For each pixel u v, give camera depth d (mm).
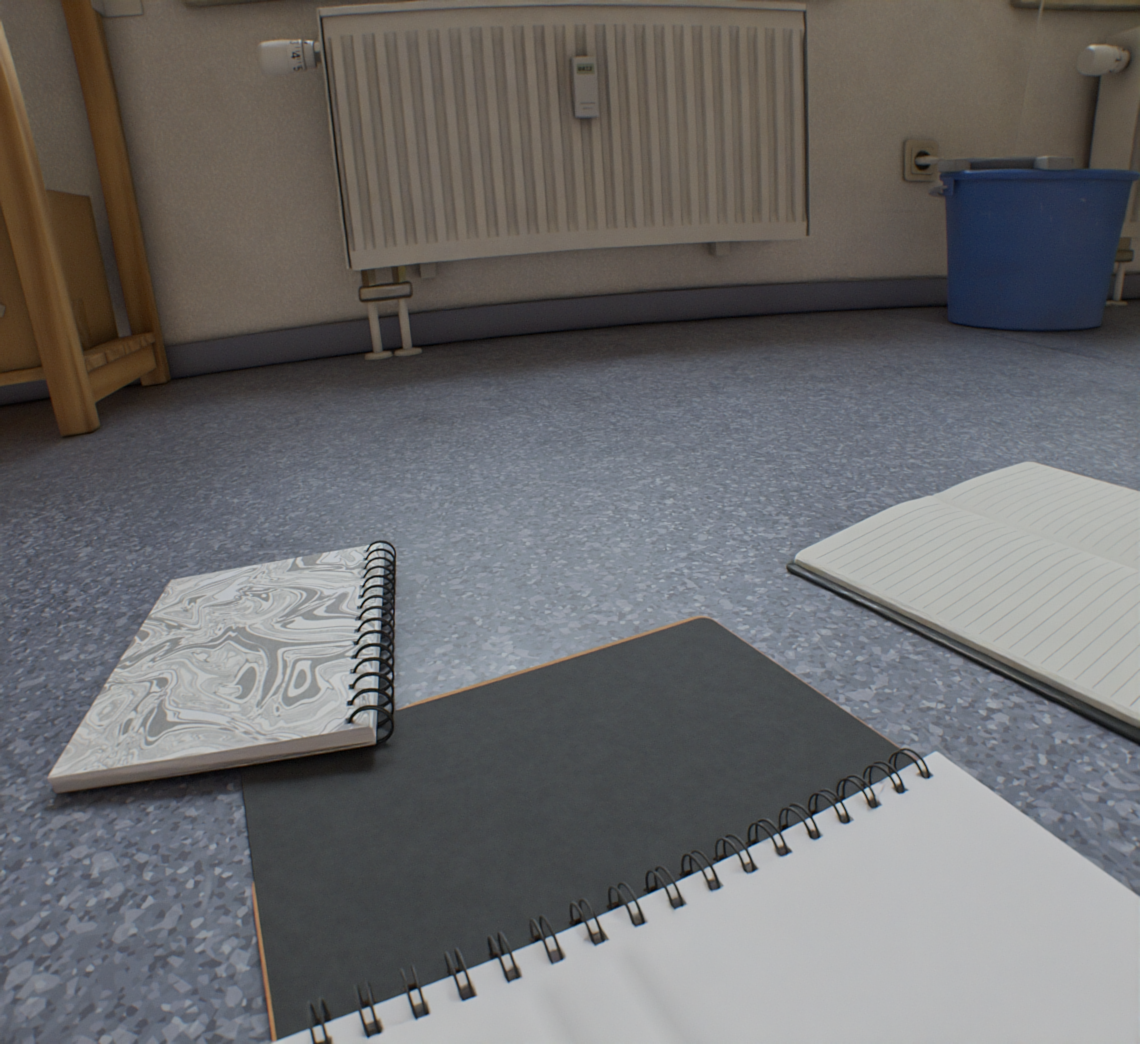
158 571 482
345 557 452
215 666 344
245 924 218
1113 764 251
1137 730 262
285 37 1114
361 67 1048
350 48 1040
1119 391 773
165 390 1166
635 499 545
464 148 1129
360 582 416
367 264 1161
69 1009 190
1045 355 981
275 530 537
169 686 330
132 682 336
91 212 1089
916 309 1473
